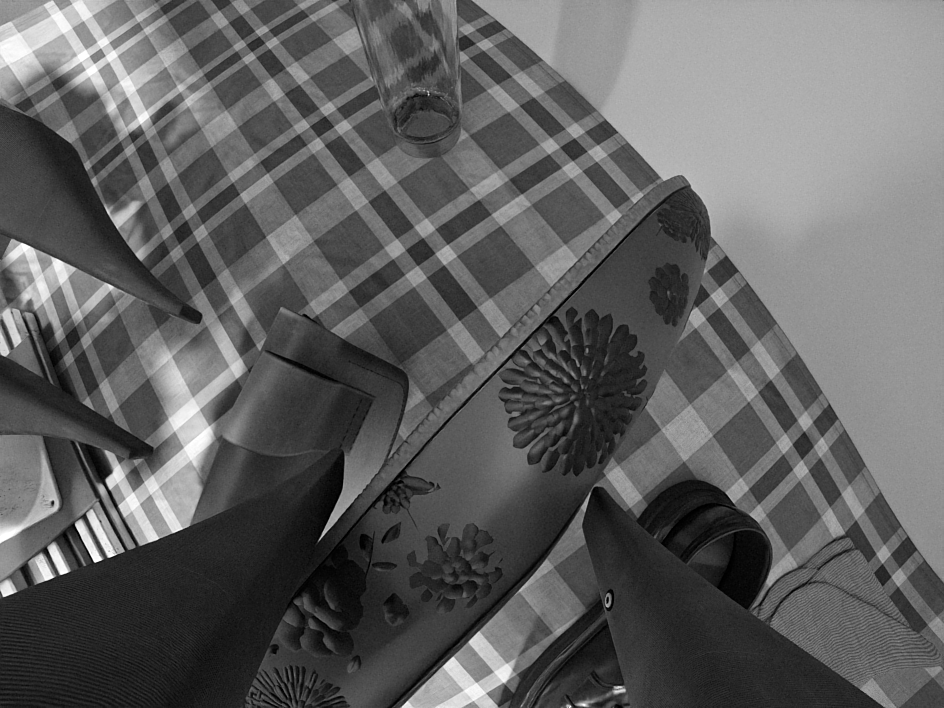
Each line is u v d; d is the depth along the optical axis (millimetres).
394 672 95
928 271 208
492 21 424
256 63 424
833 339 316
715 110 284
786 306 349
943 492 281
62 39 443
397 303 381
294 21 432
